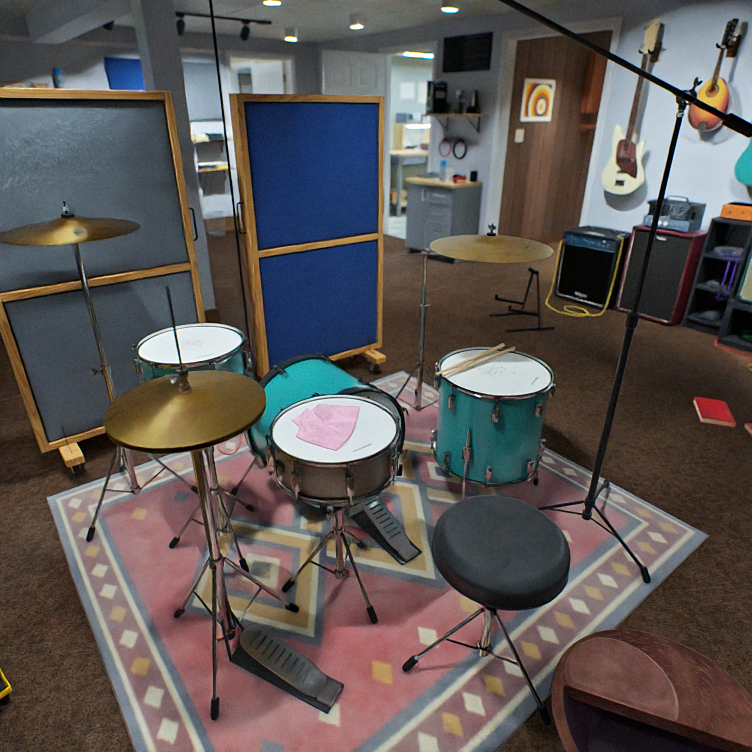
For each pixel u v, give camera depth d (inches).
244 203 98.38
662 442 101.89
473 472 77.01
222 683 58.66
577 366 132.08
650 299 158.75
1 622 65.81
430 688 58.20
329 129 101.85
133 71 227.15
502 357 81.96
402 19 203.63
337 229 110.99
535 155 226.28
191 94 244.25
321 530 80.03
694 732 48.16
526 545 50.82
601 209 178.64
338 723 54.85
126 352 92.94
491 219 216.38
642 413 111.64
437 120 224.18
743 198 146.13
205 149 258.55
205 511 53.14
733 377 126.84
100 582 71.15
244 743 53.10
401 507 84.70
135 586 70.57
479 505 55.78
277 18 202.11
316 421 58.69
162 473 92.50
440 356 137.25
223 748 52.67
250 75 383.61
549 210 245.99
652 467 94.74
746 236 148.02
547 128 224.97
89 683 58.84
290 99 95.22
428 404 114.38
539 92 214.13
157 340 64.57
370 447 56.26
